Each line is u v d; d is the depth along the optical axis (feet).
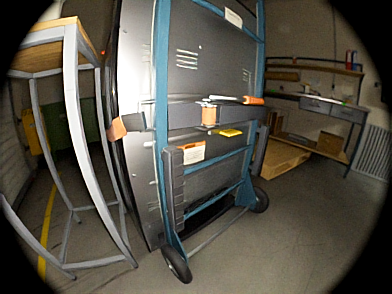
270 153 4.726
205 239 2.156
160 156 1.170
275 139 6.452
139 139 1.131
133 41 0.810
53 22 0.388
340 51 3.626
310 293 0.927
